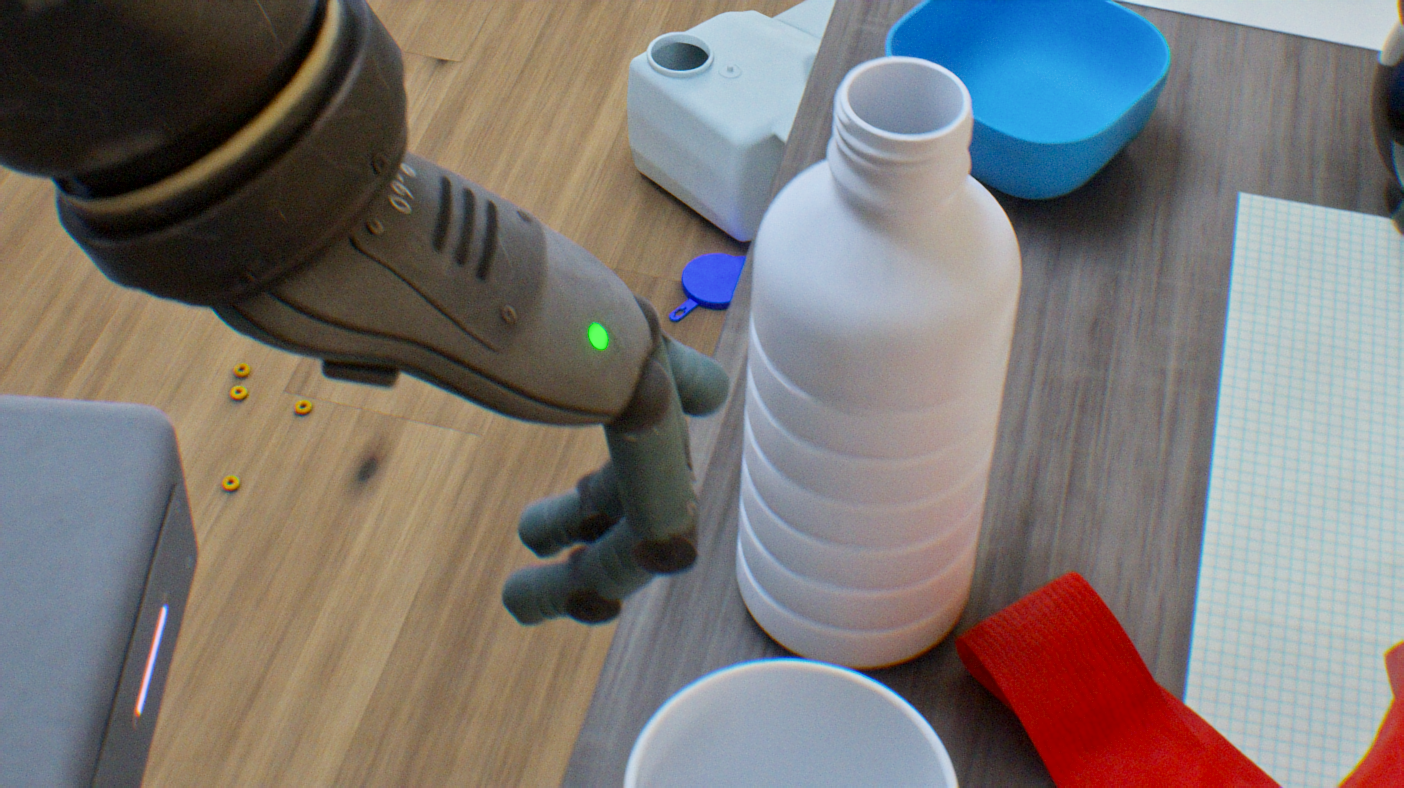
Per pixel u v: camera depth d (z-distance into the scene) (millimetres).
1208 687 690
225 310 388
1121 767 662
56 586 644
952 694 688
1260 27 966
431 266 398
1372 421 782
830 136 903
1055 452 770
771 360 634
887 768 599
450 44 2414
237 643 1779
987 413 639
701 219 2201
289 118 365
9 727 604
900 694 687
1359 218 869
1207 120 916
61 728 606
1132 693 671
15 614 636
